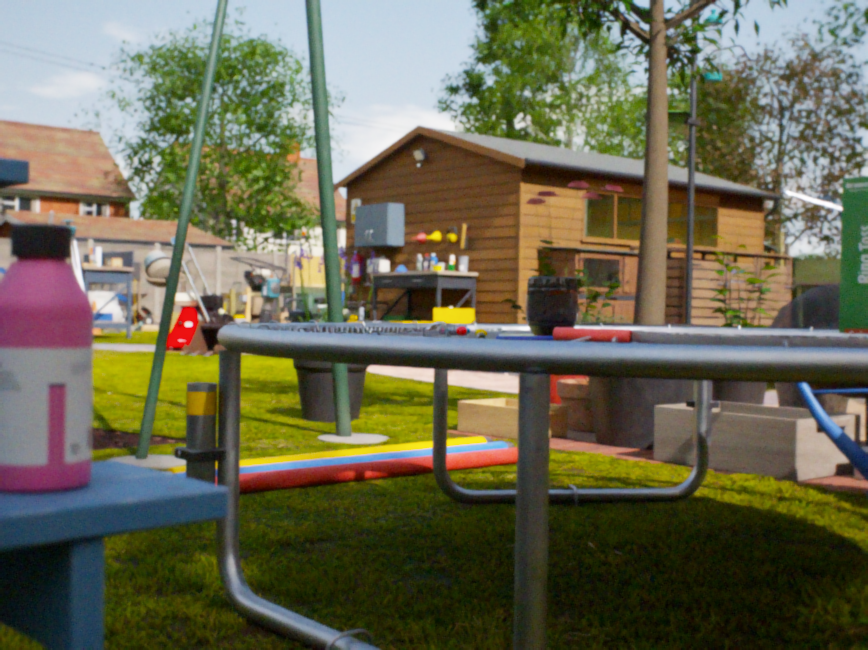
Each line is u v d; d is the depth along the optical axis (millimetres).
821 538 1936
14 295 628
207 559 1647
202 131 2912
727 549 1833
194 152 2897
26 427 625
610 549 1817
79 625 602
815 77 19974
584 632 1319
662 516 2123
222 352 1409
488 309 12166
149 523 626
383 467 2522
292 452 2928
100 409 4022
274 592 1489
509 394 5152
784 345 928
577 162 12714
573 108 24379
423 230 13081
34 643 1231
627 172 12615
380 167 13770
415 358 1034
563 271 11684
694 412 2318
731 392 4413
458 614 1403
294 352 1162
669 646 1254
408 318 12698
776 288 13276
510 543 1853
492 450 2765
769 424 2655
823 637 1333
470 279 12277
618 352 939
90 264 13292
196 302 10024
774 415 2974
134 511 619
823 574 1649
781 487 2411
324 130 3253
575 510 2151
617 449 3162
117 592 1488
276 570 1620
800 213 20957
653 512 2164
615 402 3195
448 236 12586
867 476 2382
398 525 1991
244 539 1821
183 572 1570
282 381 5593
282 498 2220
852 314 1514
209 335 8985
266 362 7653
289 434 3355
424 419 3894
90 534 601
